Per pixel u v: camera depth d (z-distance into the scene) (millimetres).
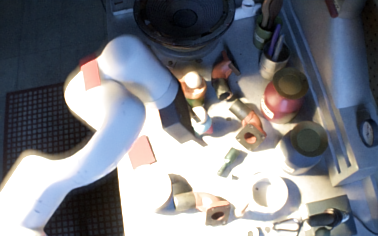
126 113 465
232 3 1026
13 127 2023
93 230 1766
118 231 1761
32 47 2264
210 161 976
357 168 750
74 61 2200
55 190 485
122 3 1221
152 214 921
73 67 2181
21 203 469
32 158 493
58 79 2150
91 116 483
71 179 472
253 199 881
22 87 2138
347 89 800
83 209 1815
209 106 1044
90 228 1773
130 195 878
